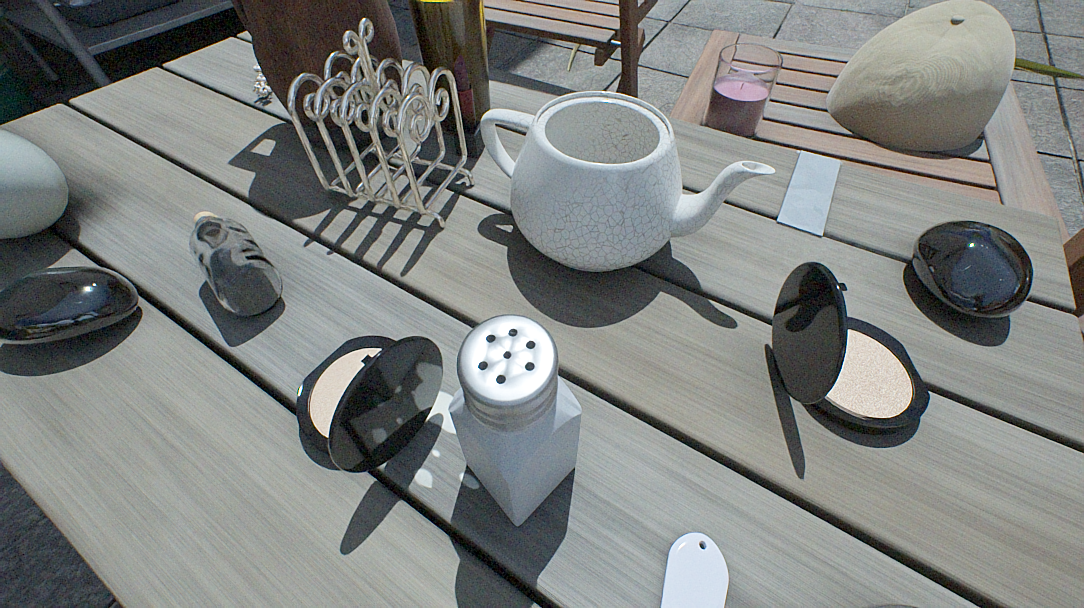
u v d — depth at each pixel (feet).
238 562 0.699
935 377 0.870
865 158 1.895
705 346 0.926
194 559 0.704
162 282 1.078
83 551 0.719
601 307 0.997
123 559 0.709
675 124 1.465
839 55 2.501
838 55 2.501
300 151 1.422
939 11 1.893
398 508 0.743
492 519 0.729
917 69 1.837
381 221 1.198
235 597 0.671
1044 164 4.249
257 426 0.840
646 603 0.652
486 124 1.064
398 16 7.118
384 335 0.964
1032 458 0.772
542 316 0.985
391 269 1.086
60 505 0.763
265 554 0.705
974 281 0.902
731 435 0.807
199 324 0.996
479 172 1.325
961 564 0.677
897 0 6.887
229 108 1.606
